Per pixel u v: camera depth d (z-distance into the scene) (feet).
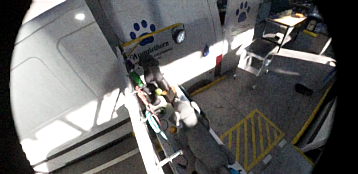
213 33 5.398
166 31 4.426
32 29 2.360
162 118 3.779
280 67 7.553
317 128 3.728
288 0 11.457
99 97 4.628
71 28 2.920
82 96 4.175
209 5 4.512
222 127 5.605
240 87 7.109
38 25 2.404
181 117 2.193
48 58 2.966
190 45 5.255
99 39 3.520
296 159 3.637
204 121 2.362
